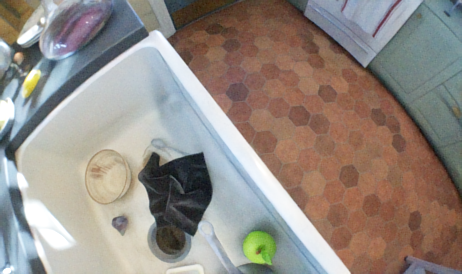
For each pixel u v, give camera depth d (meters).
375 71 1.308
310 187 1.071
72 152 0.393
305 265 0.380
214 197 0.440
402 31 0.849
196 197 0.417
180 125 0.499
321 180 1.082
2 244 0.155
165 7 1.209
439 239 0.892
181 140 0.486
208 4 1.437
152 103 0.488
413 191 1.031
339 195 1.050
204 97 0.276
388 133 1.172
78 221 0.333
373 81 1.312
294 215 0.223
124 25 0.295
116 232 0.405
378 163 1.106
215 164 0.466
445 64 0.710
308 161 1.121
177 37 1.459
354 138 1.163
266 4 1.590
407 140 1.153
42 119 0.266
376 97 1.265
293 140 1.166
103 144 0.463
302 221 0.221
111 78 0.331
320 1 1.207
